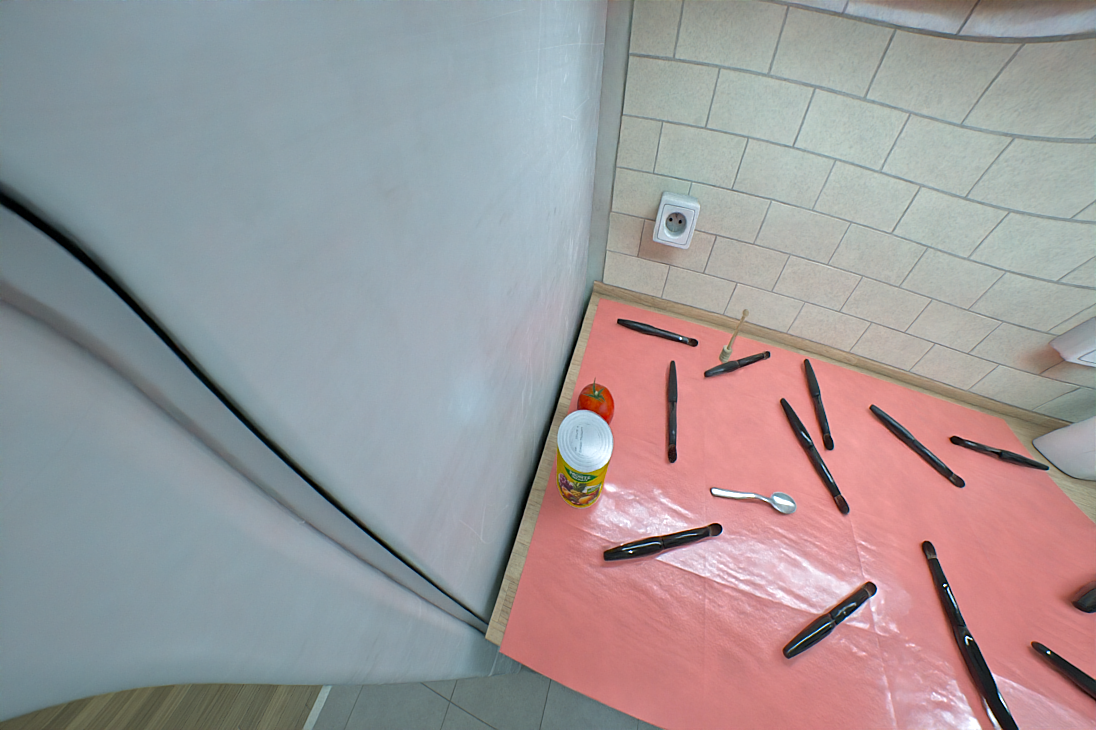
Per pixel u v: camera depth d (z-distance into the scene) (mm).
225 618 77
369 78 94
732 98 427
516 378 327
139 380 59
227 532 76
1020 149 324
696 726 287
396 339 137
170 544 62
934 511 411
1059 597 337
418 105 119
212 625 73
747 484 449
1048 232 357
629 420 517
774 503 427
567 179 372
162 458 60
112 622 53
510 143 207
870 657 311
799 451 481
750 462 471
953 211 389
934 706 279
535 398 432
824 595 355
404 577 198
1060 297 392
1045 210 346
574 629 343
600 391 487
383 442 140
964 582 350
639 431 504
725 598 360
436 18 116
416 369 156
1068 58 279
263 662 91
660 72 440
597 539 404
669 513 424
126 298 61
